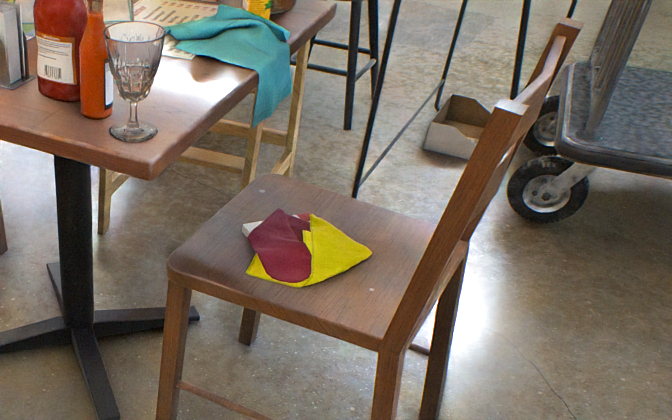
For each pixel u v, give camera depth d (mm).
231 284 1313
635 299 1998
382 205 2366
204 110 1143
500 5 3784
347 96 2704
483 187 983
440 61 3244
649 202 2363
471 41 3417
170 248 2200
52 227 2291
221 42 1312
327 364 1822
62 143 1083
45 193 2443
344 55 3306
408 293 1126
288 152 2328
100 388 1714
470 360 1827
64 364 1831
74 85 1147
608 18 2324
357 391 1752
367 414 1697
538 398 1729
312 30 1436
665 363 1812
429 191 2427
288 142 2313
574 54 3288
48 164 2589
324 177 2502
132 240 2233
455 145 2577
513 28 3537
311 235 1374
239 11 1377
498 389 1752
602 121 2137
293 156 2365
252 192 1548
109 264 2143
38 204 2392
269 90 1308
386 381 1233
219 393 1752
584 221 2285
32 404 1731
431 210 2341
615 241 2203
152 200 2403
